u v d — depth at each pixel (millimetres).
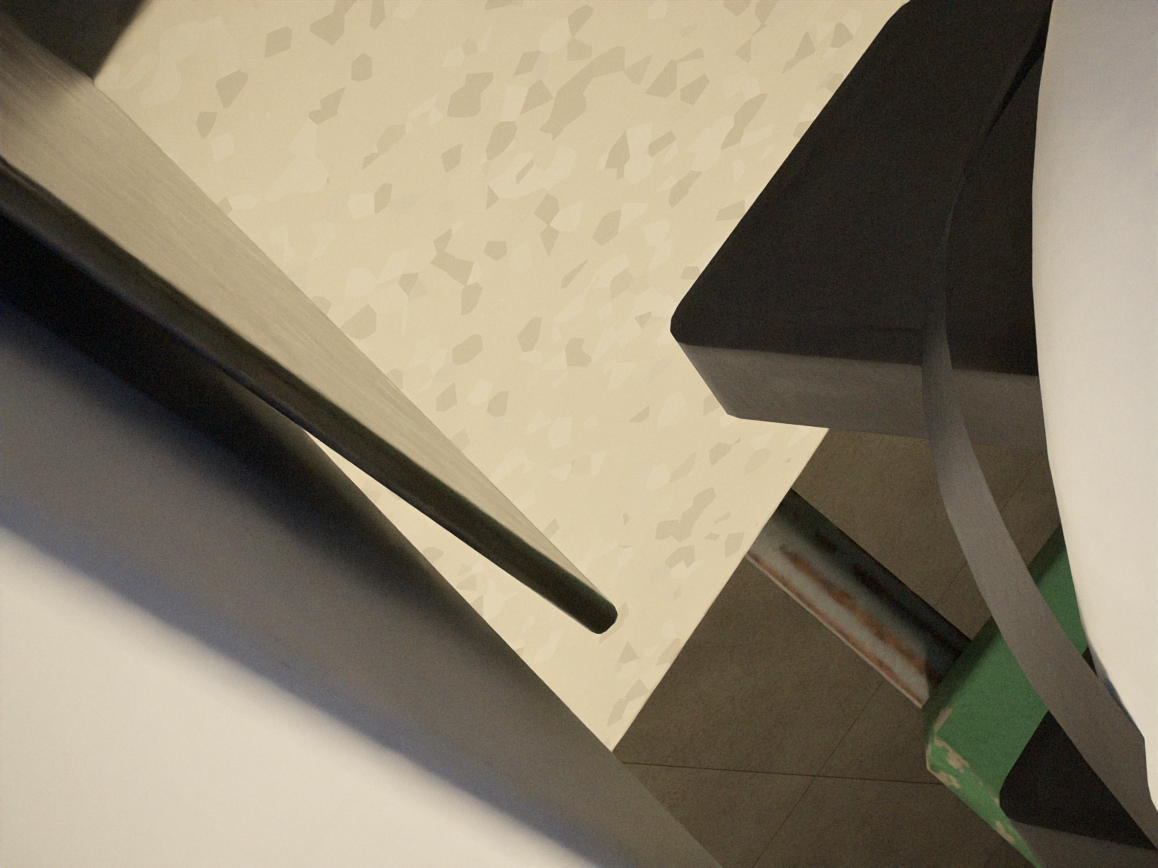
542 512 416
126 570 171
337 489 273
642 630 448
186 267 227
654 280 401
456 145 362
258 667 182
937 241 114
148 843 184
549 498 415
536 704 254
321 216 355
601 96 373
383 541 267
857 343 113
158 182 272
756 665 2006
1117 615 93
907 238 115
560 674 442
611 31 367
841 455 1918
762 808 2125
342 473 286
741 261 120
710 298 120
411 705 204
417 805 199
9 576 163
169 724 178
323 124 346
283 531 226
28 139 216
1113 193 88
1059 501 95
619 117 377
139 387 231
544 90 366
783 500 817
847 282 115
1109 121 88
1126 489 90
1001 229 113
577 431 410
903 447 1958
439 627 248
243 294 245
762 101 393
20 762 172
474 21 351
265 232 351
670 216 395
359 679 197
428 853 203
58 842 179
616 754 1965
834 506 1949
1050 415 94
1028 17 122
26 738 171
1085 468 92
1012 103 118
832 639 2046
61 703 171
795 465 447
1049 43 93
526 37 358
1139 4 88
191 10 324
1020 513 2102
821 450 1901
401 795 198
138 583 172
